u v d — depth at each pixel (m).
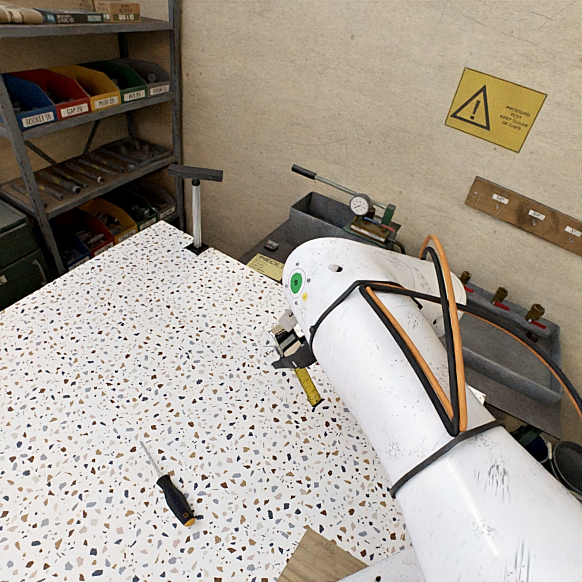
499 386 1.179
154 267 1.187
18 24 1.026
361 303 0.294
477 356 1.177
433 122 1.289
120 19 1.296
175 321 1.037
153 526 0.650
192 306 1.090
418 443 0.226
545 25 0.963
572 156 1.117
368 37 1.223
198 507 0.693
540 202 1.251
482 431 0.216
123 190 2.056
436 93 1.226
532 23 0.976
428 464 0.213
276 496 0.736
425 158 1.381
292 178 1.734
